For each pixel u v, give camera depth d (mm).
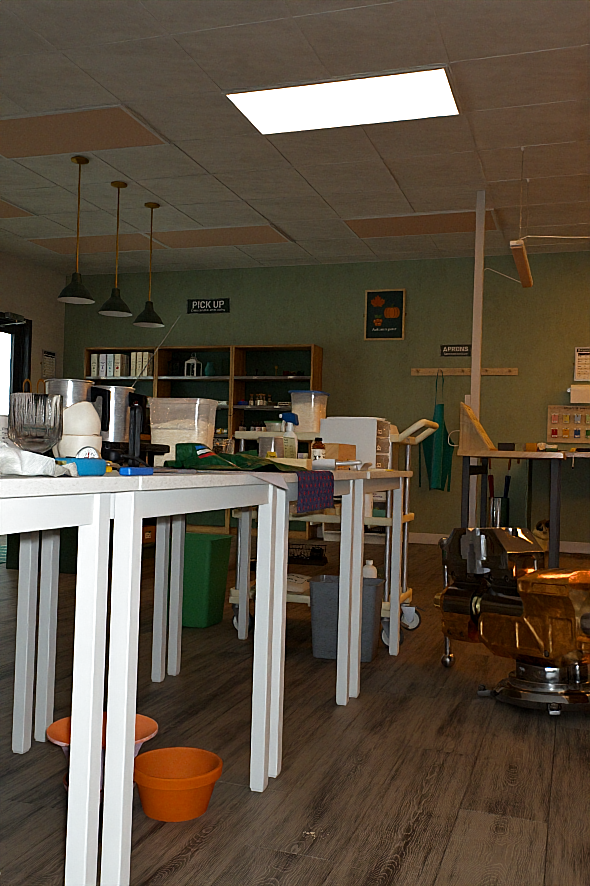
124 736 1351
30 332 8906
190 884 1543
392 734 2415
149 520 6498
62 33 4042
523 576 2754
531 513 7845
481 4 3678
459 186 6056
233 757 2192
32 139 5375
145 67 4358
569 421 7741
